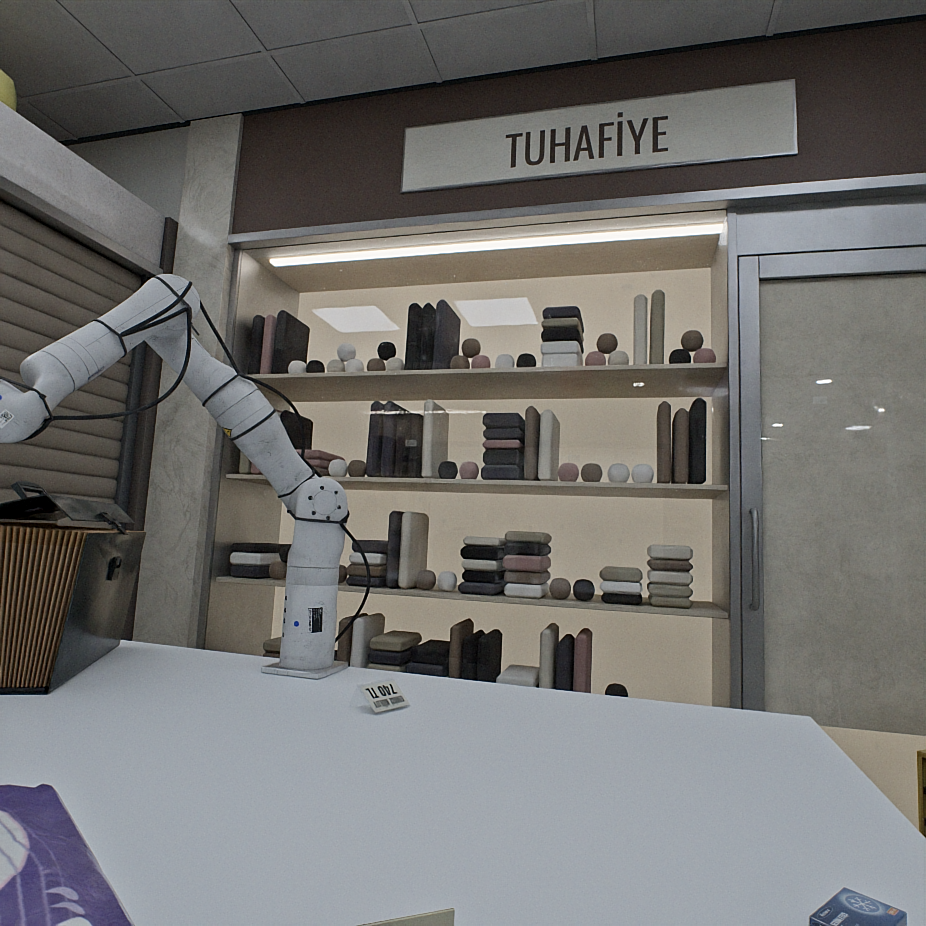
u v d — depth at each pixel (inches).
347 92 99.99
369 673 43.46
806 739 32.41
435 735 30.56
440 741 29.69
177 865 17.63
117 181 112.31
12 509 37.10
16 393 32.12
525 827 21.12
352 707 34.78
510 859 18.93
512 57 91.07
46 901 8.01
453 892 17.01
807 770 27.76
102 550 38.73
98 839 18.82
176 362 41.85
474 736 30.68
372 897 16.58
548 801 23.34
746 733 33.09
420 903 16.41
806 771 27.63
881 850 20.37
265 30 87.95
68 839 10.03
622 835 20.82
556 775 26.00
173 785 23.10
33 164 80.81
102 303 93.92
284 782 23.94
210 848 18.69
